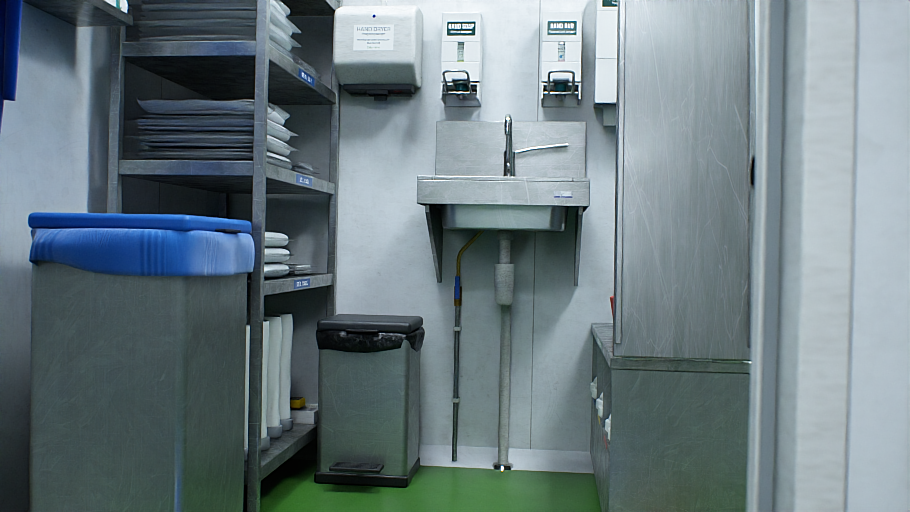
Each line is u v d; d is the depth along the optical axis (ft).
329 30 9.260
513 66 9.056
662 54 6.137
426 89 9.153
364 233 9.230
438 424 9.155
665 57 6.132
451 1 9.121
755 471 2.128
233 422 6.407
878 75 1.932
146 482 5.550
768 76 2.118
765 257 2.112
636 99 6.125
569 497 7.941
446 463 9.037
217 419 6.094
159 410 5.539
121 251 5.460
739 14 6.108
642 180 6.065
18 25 5.215
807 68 1.937
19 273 6.097
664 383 6.009
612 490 6.050
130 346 5.557
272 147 7.292
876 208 1.934
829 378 1.934
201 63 7.161
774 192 2.107
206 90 8.434
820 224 1.934
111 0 6.402
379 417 8.155
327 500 7.686
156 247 5.462
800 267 1.945
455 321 9.035
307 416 8.675
